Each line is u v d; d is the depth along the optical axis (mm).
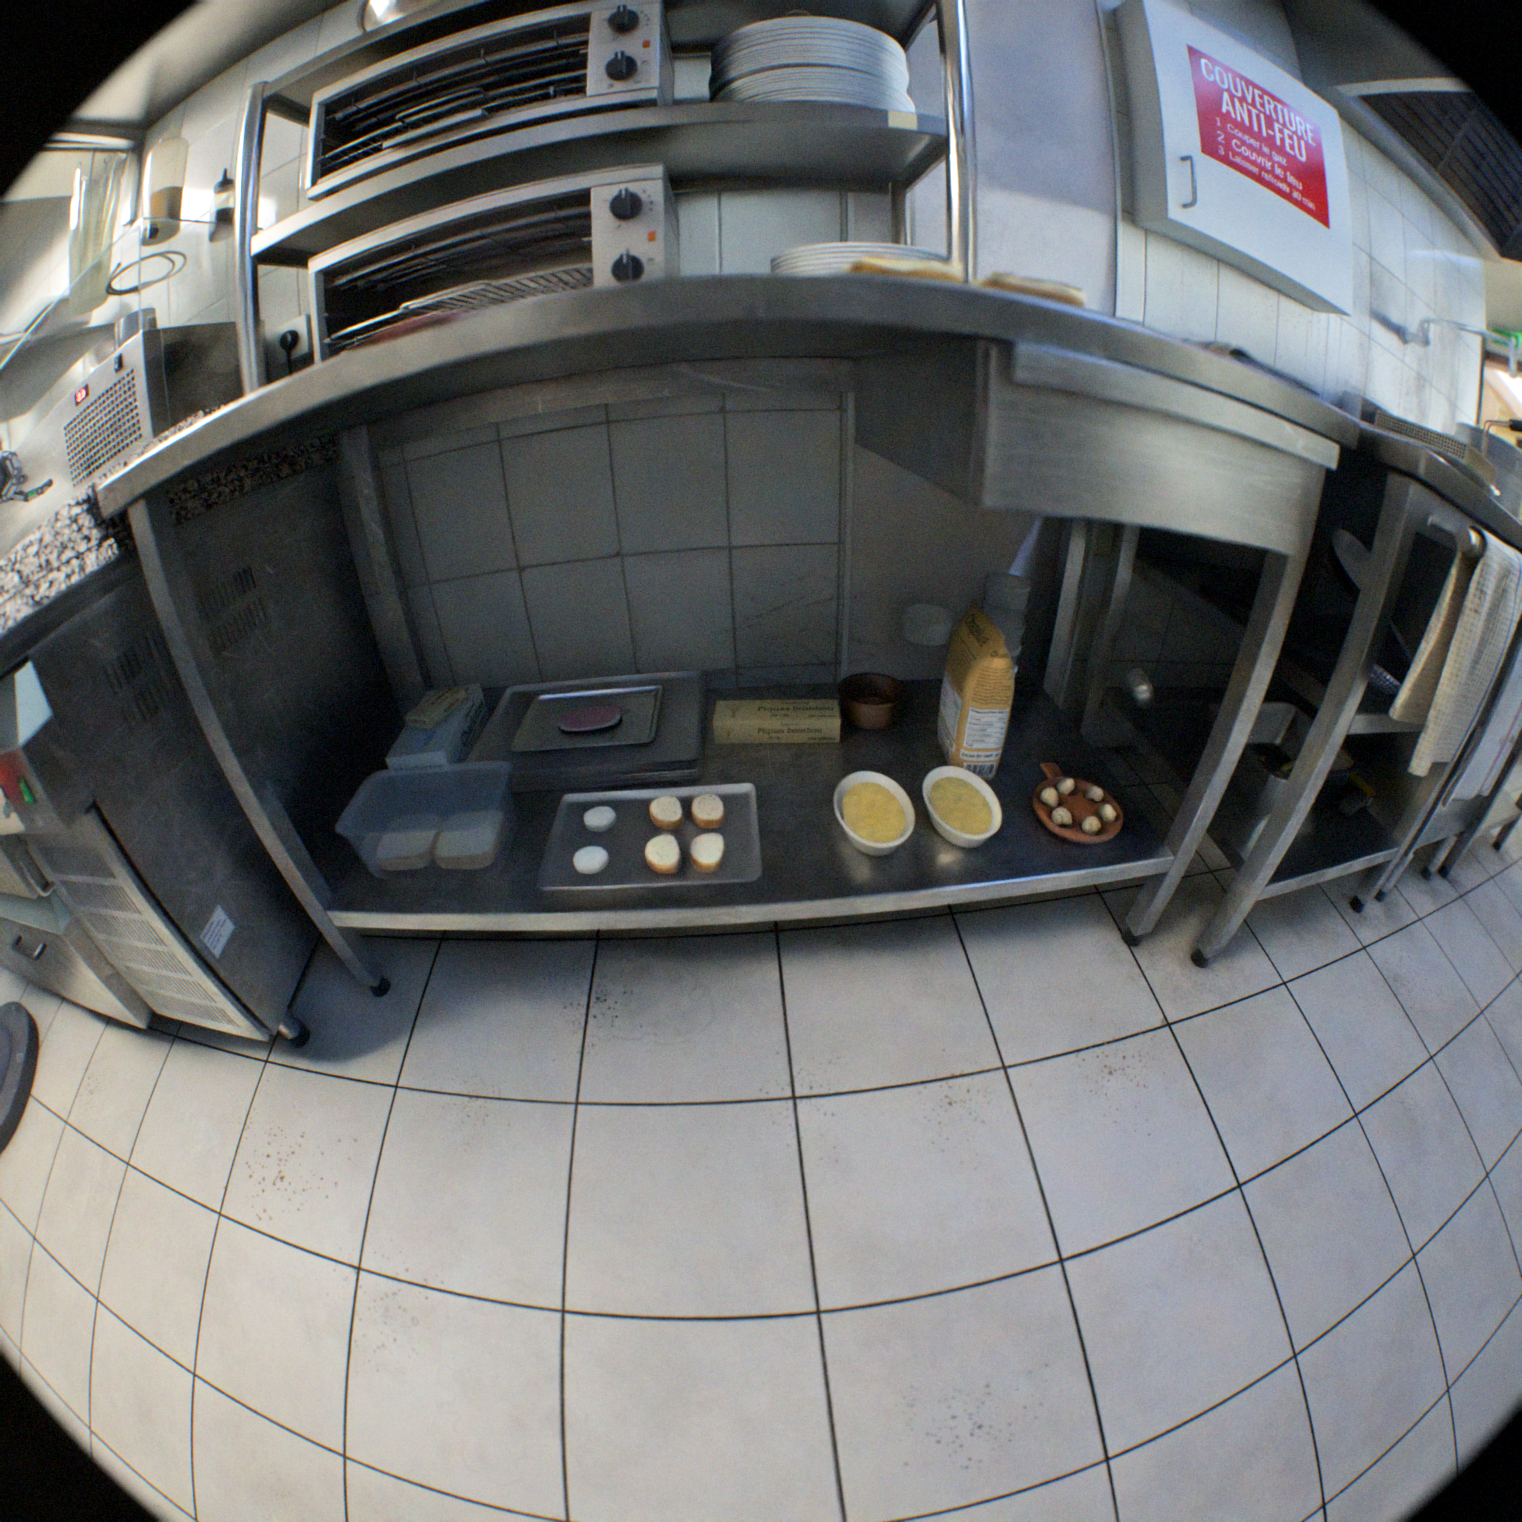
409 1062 741
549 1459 314
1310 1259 405
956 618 1169
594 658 1155
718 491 985
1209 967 852
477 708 1067
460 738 973
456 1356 403
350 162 379
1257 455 415
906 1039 809
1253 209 515
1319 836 813
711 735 1049
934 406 514
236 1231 436
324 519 808
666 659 1173
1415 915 843
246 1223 453
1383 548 425
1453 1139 429
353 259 442
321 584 826
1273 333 758
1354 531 854
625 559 1043
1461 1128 435
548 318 328
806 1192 630
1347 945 828
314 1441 223
